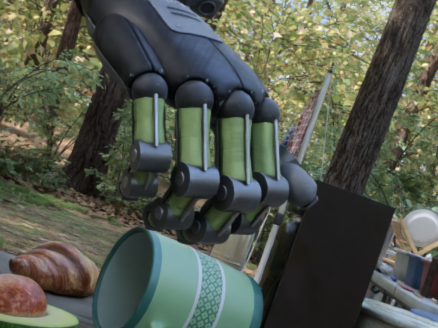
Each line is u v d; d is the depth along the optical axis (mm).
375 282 4111
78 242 7260
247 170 387
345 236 669
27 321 459
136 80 377
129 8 417
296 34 34273
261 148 407
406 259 4238
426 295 3469
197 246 10506
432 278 3473
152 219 394
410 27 8384
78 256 761
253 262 11067
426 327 711
